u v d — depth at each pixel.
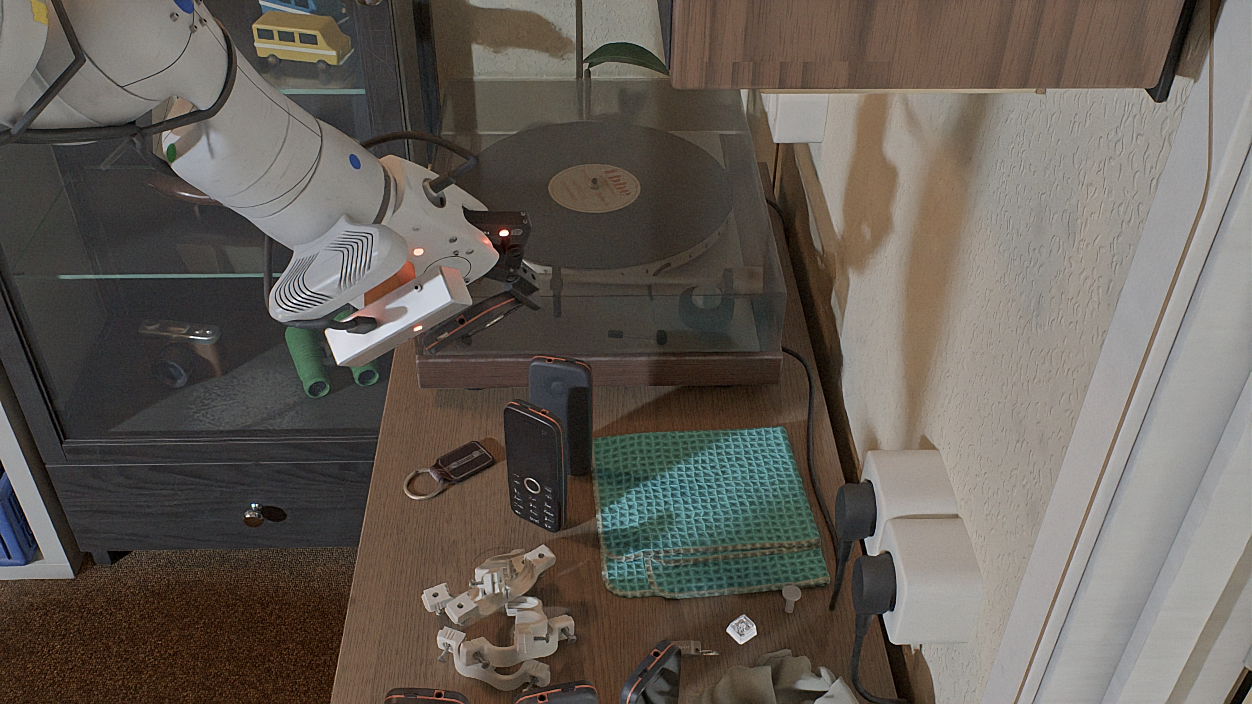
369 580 0.965
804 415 1.126
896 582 0.775
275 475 1.829
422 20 1.728
